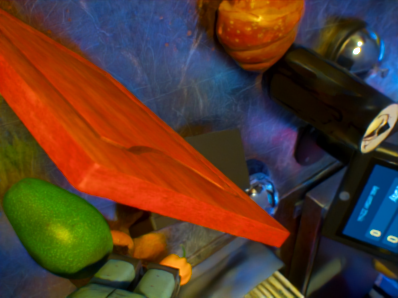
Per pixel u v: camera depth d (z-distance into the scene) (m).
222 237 0.660
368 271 1.125
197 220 0.186
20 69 0.177
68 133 0.144
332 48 0.546
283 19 0.389
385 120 0.443
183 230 0.583
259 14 0.383
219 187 0.242
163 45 0.397
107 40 0.359
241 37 0.394
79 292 0.268
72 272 0.365
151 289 0.304
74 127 0.154
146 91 0.414
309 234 0.784
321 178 0.759
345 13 0.539
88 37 0.347
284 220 0.760
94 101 0.220
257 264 0.649
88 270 0.371
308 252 0.812
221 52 0.446
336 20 0.535
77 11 0.330
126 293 0.269
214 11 0.411
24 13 0.308
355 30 0.546
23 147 0.366
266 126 0.568
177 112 0.455
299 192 0.736
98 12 0.341
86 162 0.136
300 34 0.508
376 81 0.686
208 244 0.651
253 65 0.433
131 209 0.495
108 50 0.365
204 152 0.479
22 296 0.464
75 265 0.361
